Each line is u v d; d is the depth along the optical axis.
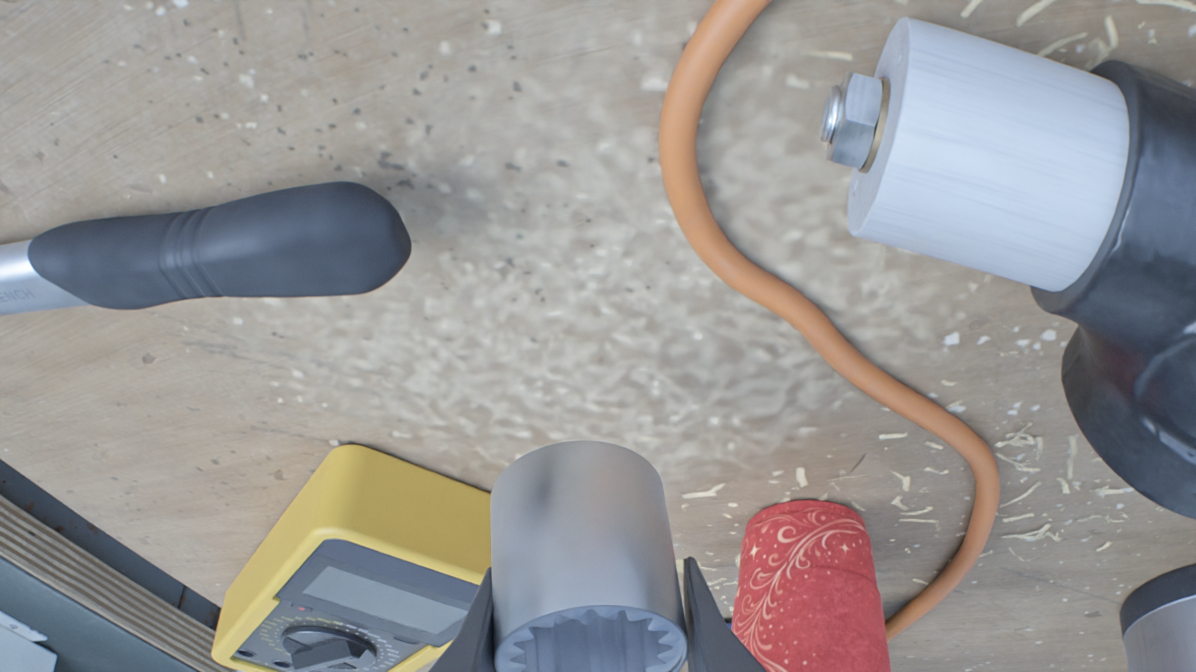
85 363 0.316
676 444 0.337
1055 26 0.175
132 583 0.693
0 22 0.188
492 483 0.371
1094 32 0.174
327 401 0.330
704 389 0.307
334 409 0.334
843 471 0.342
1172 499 0.204
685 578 0.234
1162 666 0.374
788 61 0.195
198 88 0.210
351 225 0.212
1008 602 0.426
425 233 0.254
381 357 0.305
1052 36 0.177
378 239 0.216
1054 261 0.170
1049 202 0.160
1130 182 0.152
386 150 0.228
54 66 0.202
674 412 0.320
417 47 0.199
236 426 0.348
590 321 0.283
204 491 0.395
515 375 0.309
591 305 0.276
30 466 0.386
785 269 0.254
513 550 0.225
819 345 0.269
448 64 0.203
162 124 0.220
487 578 0.238
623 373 0.304
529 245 0.256
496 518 0.239
